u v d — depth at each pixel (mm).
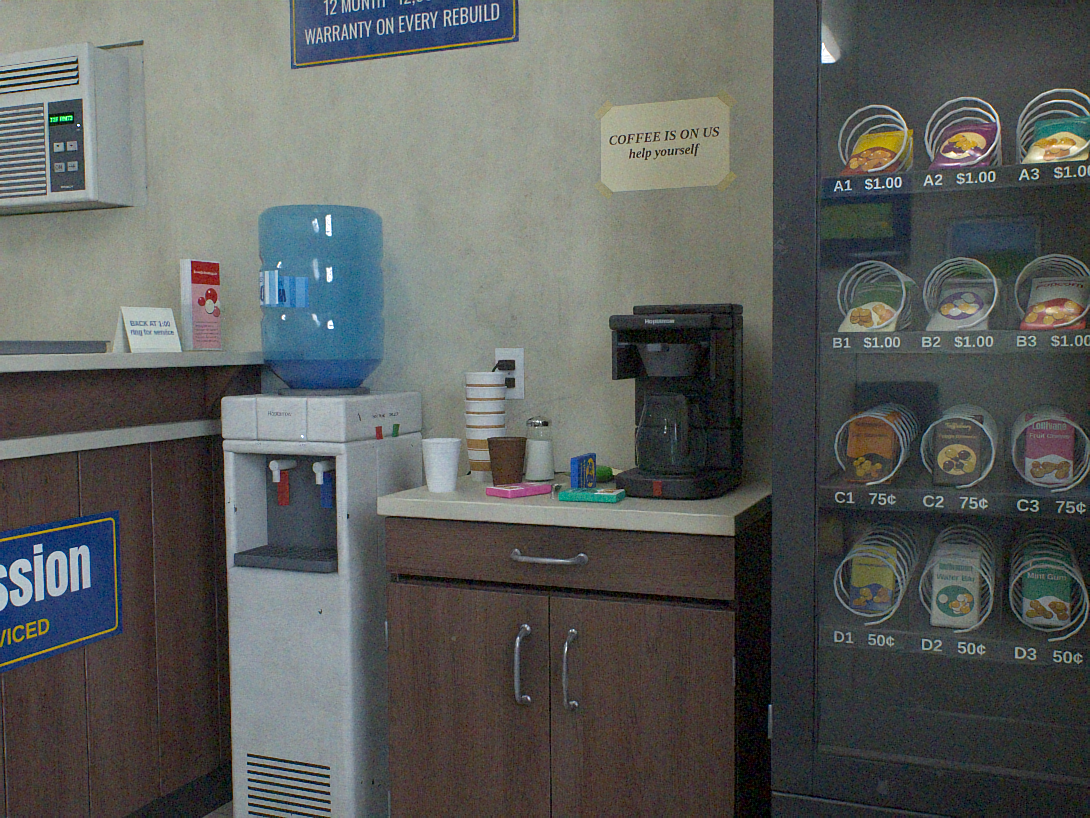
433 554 2086
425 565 2094
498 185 2490
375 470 2369
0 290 3085
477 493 2141
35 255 3028
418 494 2134
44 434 2146
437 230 2555
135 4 2849
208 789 2591
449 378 2565
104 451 2280
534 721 2025
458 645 2077
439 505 2052
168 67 2821
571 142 2418
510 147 2474
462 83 2510
